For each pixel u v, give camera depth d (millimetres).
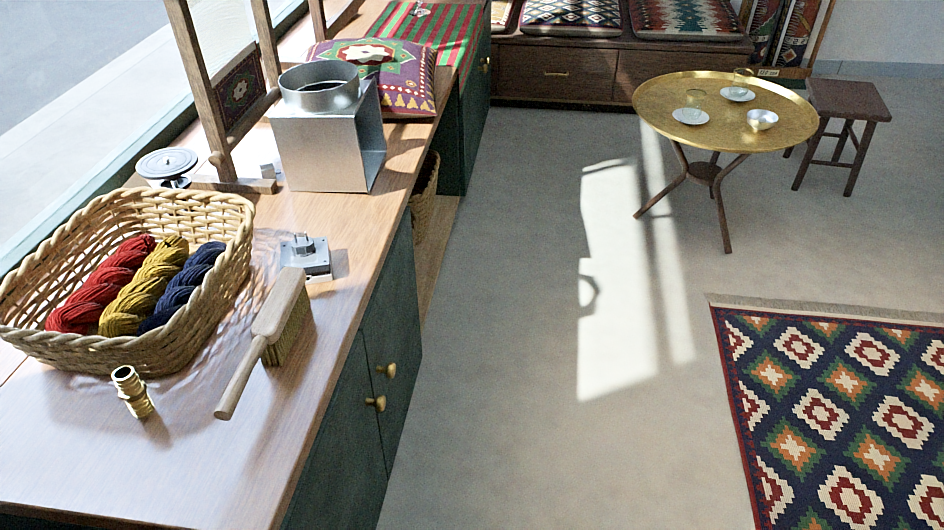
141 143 1353
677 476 1402
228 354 930
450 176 2073
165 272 999
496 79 2707
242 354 930
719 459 1433
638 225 2129
